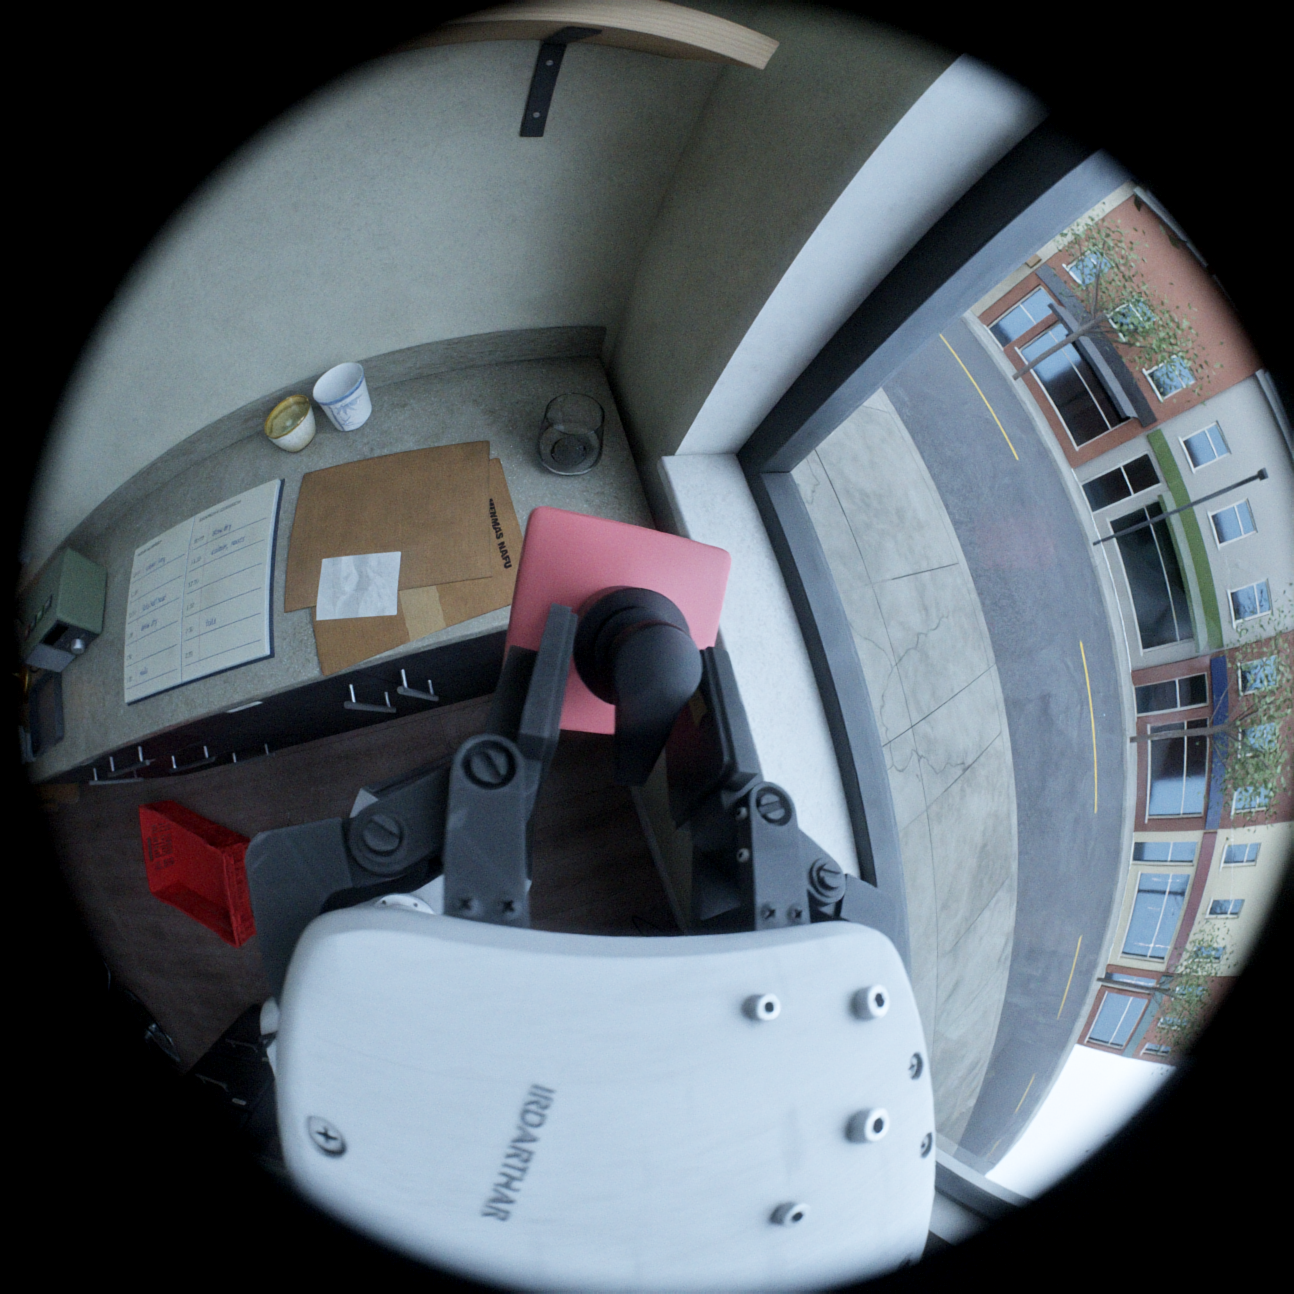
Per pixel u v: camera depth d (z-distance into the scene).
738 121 0.136
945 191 0.102
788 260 0.200
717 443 0.462
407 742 1.097
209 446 0.275
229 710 0.317
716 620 0.147
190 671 0.252
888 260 0.188
